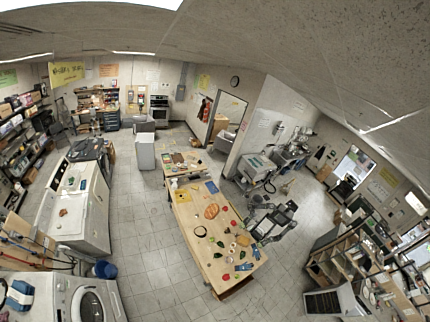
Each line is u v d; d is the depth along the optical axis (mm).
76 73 765
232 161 3164
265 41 637
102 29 497
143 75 3697
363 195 3133
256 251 1286
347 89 640
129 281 959
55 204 686
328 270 1254
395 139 576
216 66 3316
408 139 337
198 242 1241
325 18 184
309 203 3511
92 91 2819
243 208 2854
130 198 2156
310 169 5515
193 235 1316
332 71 544
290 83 1949
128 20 458
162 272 1290
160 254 1529
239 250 1279
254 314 931
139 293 875
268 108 2605
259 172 2740
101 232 1125
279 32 441
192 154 2579
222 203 1847
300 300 1072
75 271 594
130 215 1873
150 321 583
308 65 706
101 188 1570
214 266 1052
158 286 1079
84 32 428
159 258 1466
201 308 957
